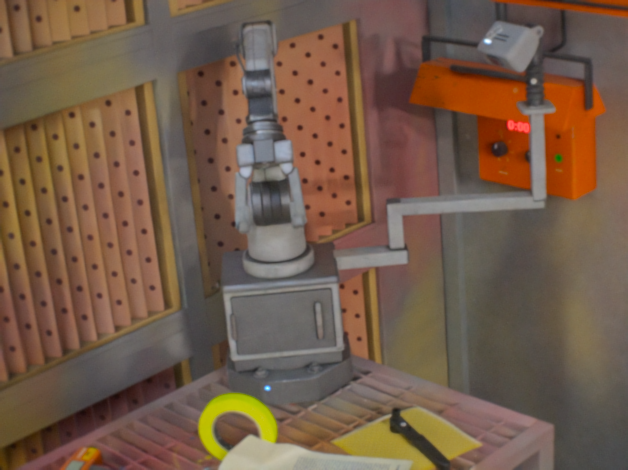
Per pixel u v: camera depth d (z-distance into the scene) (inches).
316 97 107.18
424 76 104.56
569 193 105.63
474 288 122.04
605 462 116.78
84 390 94.71
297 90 105.81
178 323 100.19
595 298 111.72
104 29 90.33
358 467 78.69
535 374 119.81
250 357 87.57
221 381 92.03
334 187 111.37
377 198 114.11
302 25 103.21
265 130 77.52
